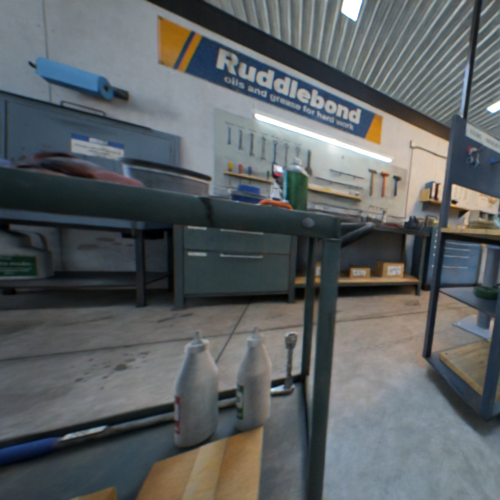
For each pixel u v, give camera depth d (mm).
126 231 1533
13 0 1473
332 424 850
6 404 774
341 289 2748
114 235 1865
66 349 1087
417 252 3376
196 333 530
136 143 1831
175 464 456
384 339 1584
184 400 513
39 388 853
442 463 752
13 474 442
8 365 945
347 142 2648
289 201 612
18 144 1537
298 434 597
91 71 1679
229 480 440
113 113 1764
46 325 1263
